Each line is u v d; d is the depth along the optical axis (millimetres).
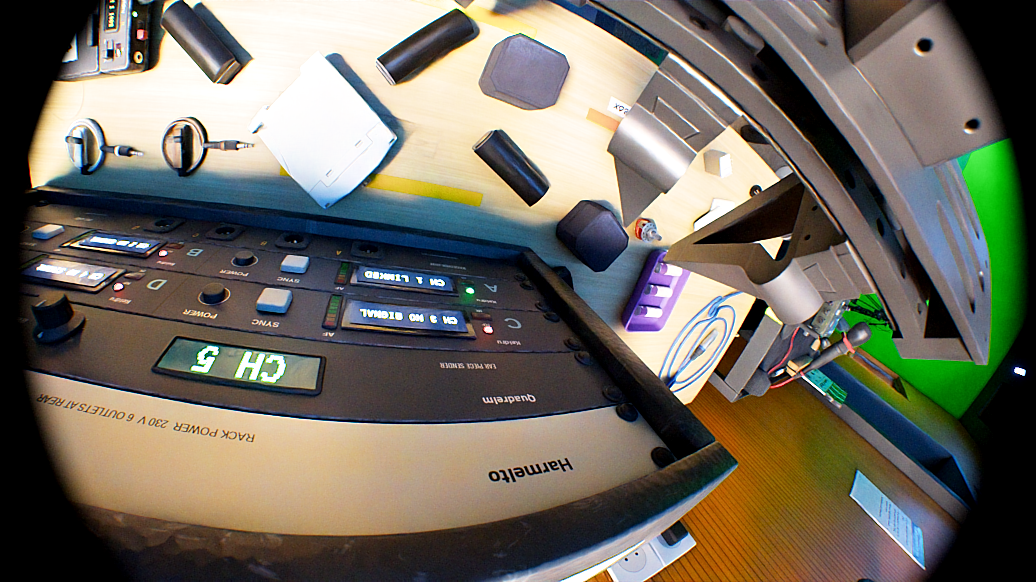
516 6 199
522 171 253
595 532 70
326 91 167
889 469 544
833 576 251
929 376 1811
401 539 54
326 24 156
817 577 256
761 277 71
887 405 1138
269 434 72
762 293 72
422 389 119
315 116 172
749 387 624
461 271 238
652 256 374
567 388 149
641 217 352
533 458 104
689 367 592
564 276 321
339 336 128
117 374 52
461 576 50
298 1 137
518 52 187
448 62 208
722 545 339
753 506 420
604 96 266
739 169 383
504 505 82
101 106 92
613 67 254
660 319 441
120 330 64
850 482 487
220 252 143
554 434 118
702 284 467
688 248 122
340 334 129
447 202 265
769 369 754
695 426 126
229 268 134
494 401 127
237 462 58
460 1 145
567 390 147
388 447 89
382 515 66
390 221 254
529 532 66
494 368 147
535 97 209
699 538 353
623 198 111
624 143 68
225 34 124
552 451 109
